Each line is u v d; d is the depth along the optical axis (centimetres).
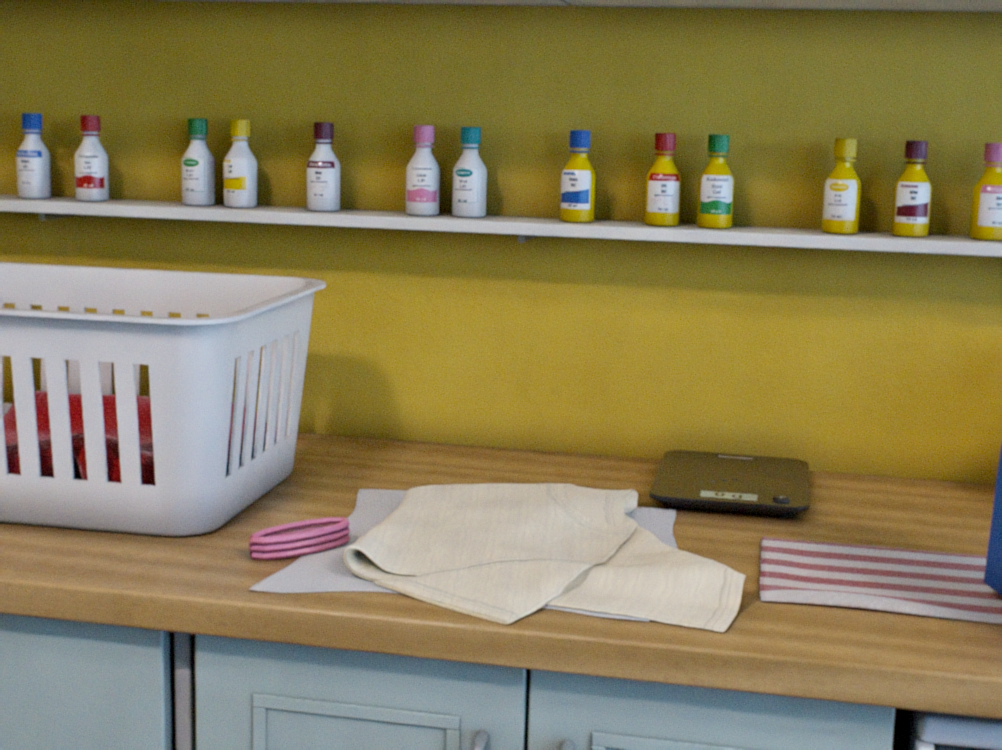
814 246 157.1
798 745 114.9
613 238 161.5
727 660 112.7
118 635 125.8
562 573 125.0
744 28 163.9
